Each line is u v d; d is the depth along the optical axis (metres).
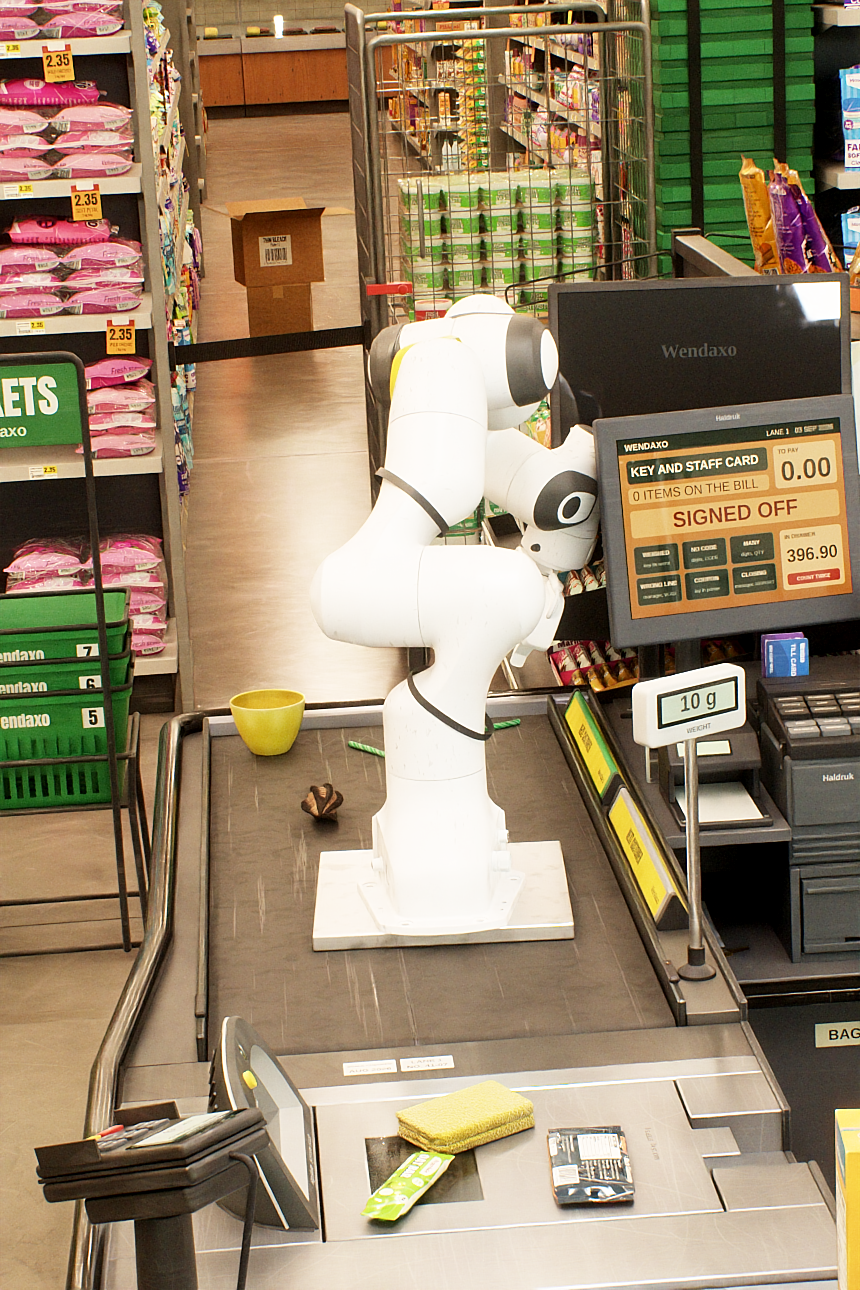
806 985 3.342
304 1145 2.495
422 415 3.059
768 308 3.715
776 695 3.457
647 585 3.553
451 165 20.341
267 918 3.108
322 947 2.998
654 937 2.921
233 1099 2.370
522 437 3.587
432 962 2.952
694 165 7.019
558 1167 2.434
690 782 2.796
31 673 5.316
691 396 3.728
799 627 3.974
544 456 3.555
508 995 2.852
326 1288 2.264
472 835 3.026
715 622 3.582
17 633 5.291
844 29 7.282
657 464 3.544
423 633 3.008
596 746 3.538
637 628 3.555
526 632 3.009
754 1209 2.364
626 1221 2.352
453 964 2.944
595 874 3.196
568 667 4.144
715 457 3.564
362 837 3.366
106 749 5.383
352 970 2.941
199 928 3.018
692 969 2.841
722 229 7.081
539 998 2.840
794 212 4.160
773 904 3.488
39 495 7.435
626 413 3.738
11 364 7.344
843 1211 1.842
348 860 3.230
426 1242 2.333
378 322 6.994
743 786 3.452
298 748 3.744
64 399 5.168
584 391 3.744
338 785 3.574
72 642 5.314
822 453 3.602
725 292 3.721
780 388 3.715
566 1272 2.270
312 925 3.079
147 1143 2.003
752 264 7.100
